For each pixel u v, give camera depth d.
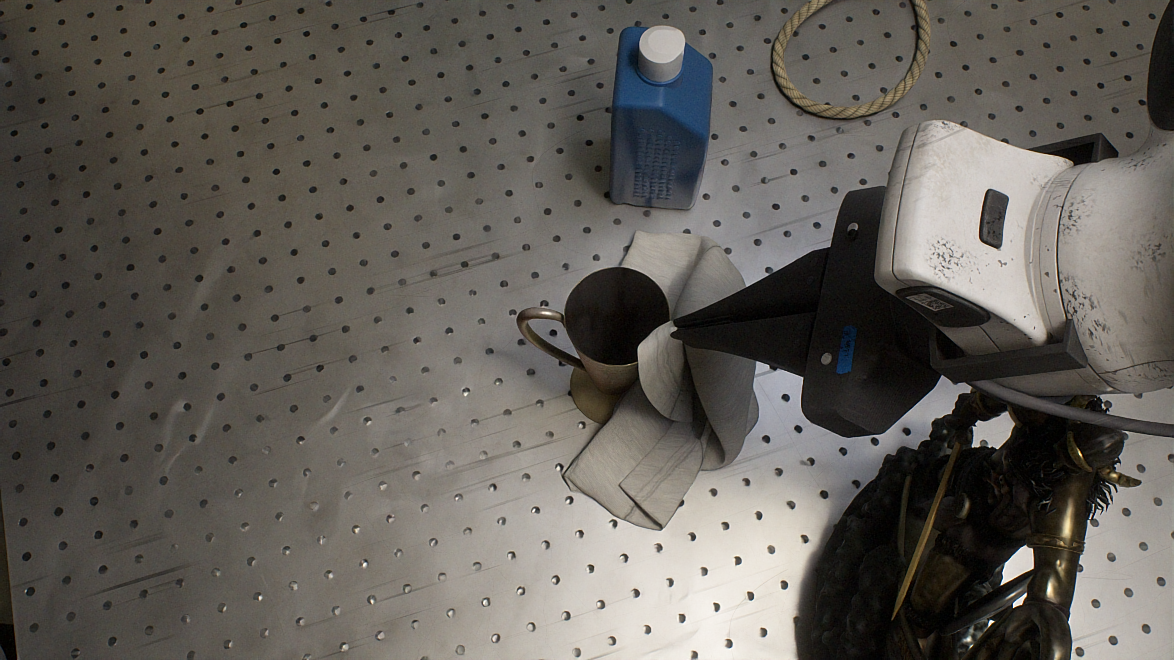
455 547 0.676
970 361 0.357
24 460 0.699
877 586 0.578
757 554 0.674
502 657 0.651
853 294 0.440
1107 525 0.679
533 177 0.778
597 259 0.763
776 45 0.809
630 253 0.735
